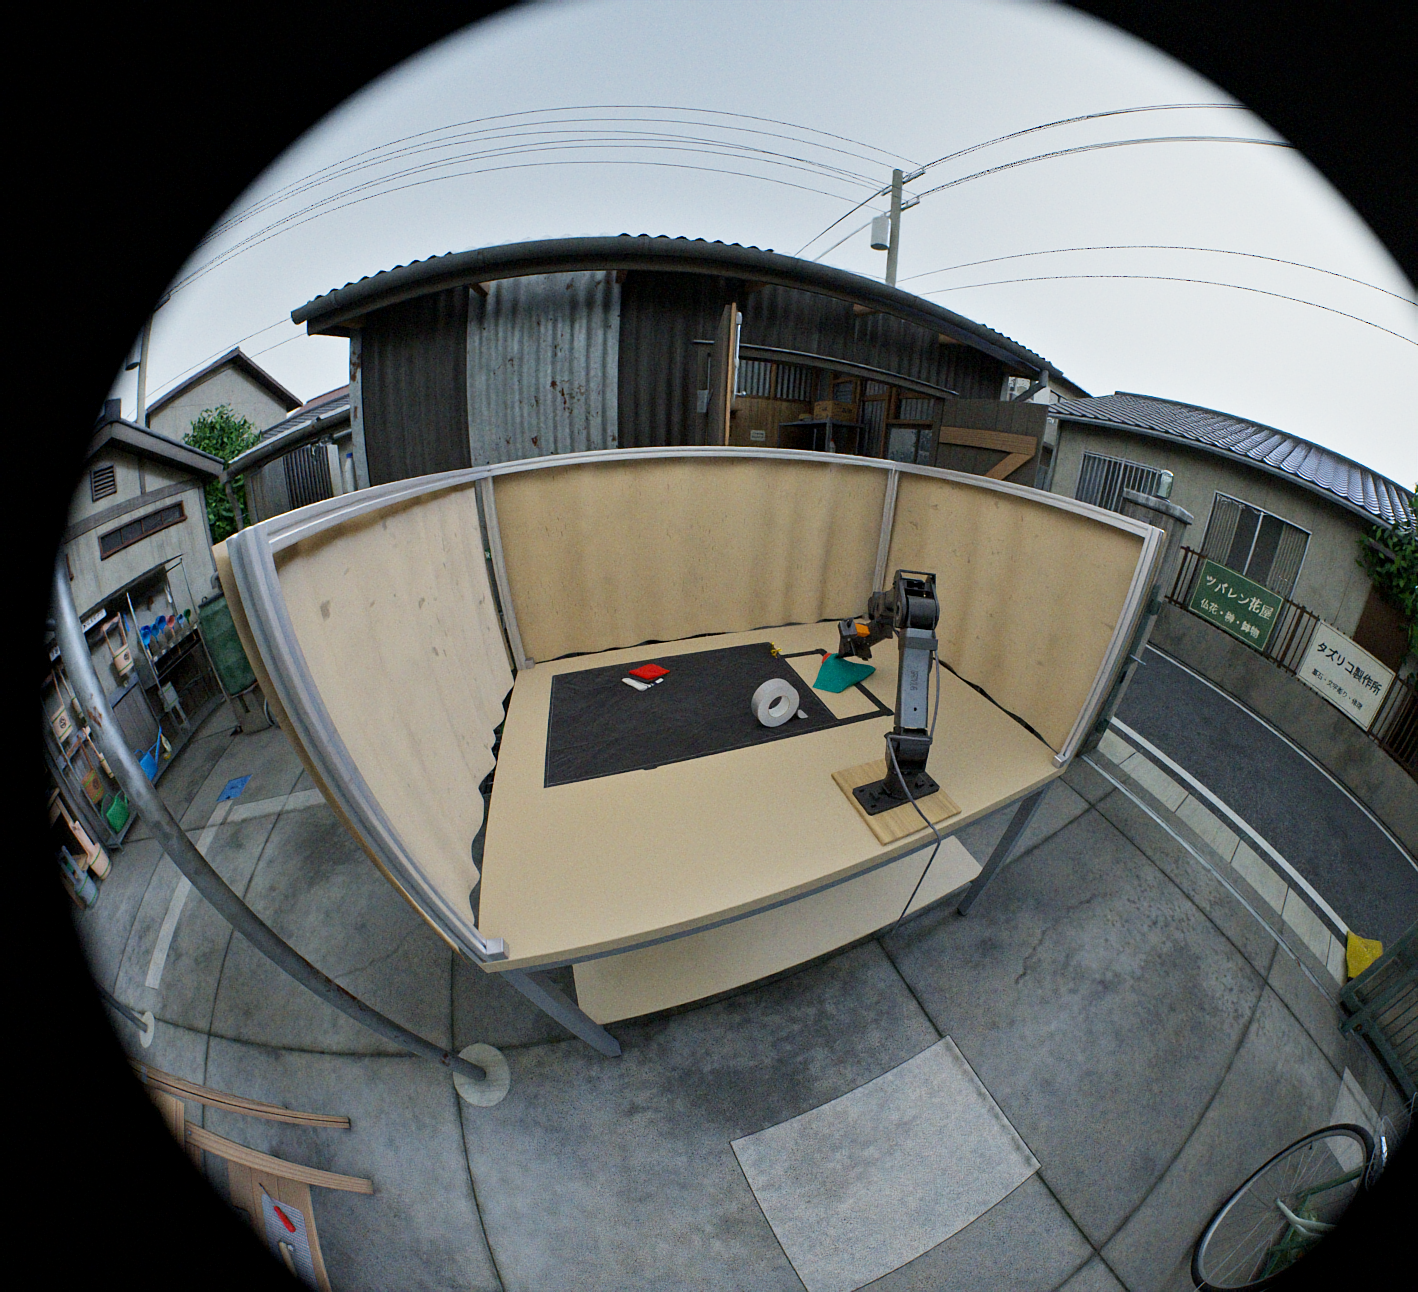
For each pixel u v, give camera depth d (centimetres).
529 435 141.2
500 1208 42.8
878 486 143.1
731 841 74.6
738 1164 70.7
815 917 117.9
